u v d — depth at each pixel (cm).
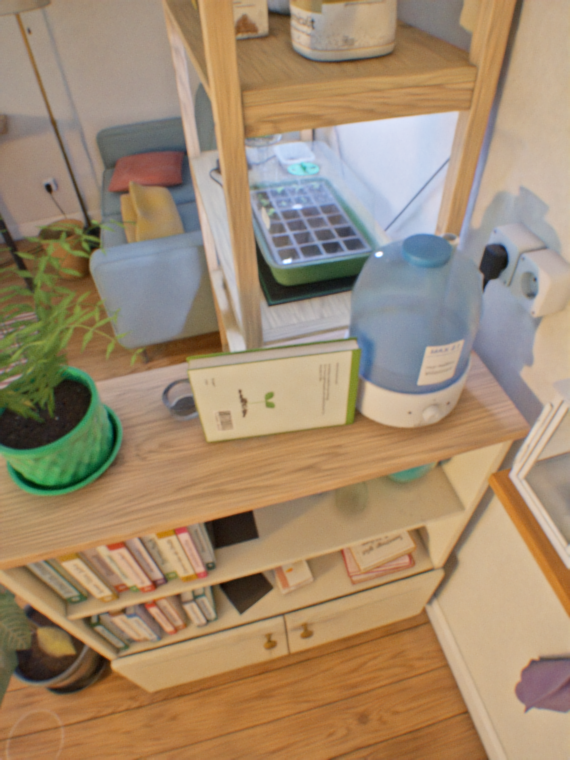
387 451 69.0
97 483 67.3
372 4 60.8
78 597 81.2
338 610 111.8
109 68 249.3
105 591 79.2
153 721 127.0
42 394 55.9
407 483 96.4
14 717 127.8
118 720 127.3
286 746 122.1
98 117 265.3
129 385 79.7
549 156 61.2
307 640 125.0
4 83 240.7
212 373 60.4
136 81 257.3
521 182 67.6
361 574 111.6
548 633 84.3
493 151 72.0
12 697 131.3
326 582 112.8
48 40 232.6
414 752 119.8
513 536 90.1
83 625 88.3
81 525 63.0
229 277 103.9
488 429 70.8
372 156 115.7
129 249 177.4
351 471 67.0
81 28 232.8
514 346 78.1
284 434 71.8
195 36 80.9
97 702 130.4
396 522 90.9
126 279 180.5
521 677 83.9
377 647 137.8
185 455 69.9
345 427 72.2
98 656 132.1
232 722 126.4
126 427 73.8
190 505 64.5
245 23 75.6
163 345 228.8
